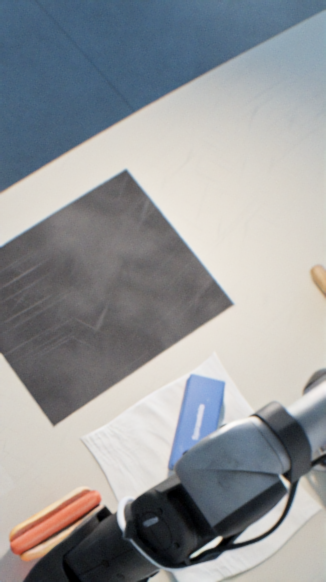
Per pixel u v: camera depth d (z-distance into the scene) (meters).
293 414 0.696
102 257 1.227
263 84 1.265
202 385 1.176
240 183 1.244
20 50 2.130
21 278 1.223
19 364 1.208
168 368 1.211
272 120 1.257
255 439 0.692
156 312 1.219
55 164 1.244
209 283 1.225
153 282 1.224
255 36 2.143
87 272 1.224
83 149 1.248
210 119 1.256
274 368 1.213
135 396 1.206
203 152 1.249
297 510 1.190
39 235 1.230
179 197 1.240
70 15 2.144
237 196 1.242
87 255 1.227
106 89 2.118
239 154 1.250
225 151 1.250
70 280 1.223
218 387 1.175
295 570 1.182
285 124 1.257
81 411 1.203
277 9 2.155
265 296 1.225
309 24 1.280
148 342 1.214
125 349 1.212
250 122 1.256
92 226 1.233
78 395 1.204
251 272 1.228
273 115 1.258
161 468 1.192
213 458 0.687
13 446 1.197
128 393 1.206
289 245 1.234
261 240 1.234
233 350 1.215
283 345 1.217
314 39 1.276
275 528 0.750
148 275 1.225
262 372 1.212
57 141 2.099
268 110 1.259
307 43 1.275
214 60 2.132
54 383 1.206
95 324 1.216
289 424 0.690
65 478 1.192
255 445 0.691
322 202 1.243
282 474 0.733
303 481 1.195
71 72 2.123
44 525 1.149
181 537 0.742
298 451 0.692
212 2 2.154
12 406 1.203
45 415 1.201
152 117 1.255
